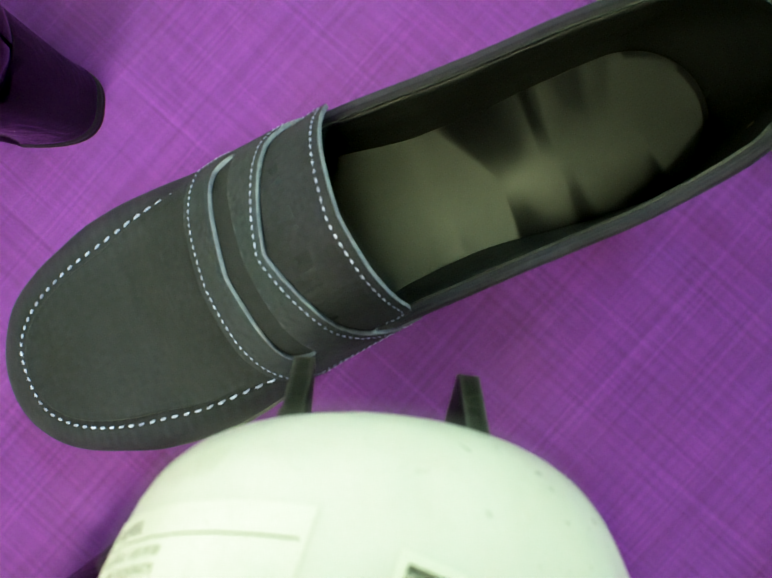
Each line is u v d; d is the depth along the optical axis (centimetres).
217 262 16.2
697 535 22.8
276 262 15.0
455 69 16.1
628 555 22.9
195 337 17.9
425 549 5.8
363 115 17.2
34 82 19.4
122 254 19.3
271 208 14.8
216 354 17.8
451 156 20.7
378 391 23.2
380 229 21.2
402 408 23.2
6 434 23.8
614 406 22.9
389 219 21.1
